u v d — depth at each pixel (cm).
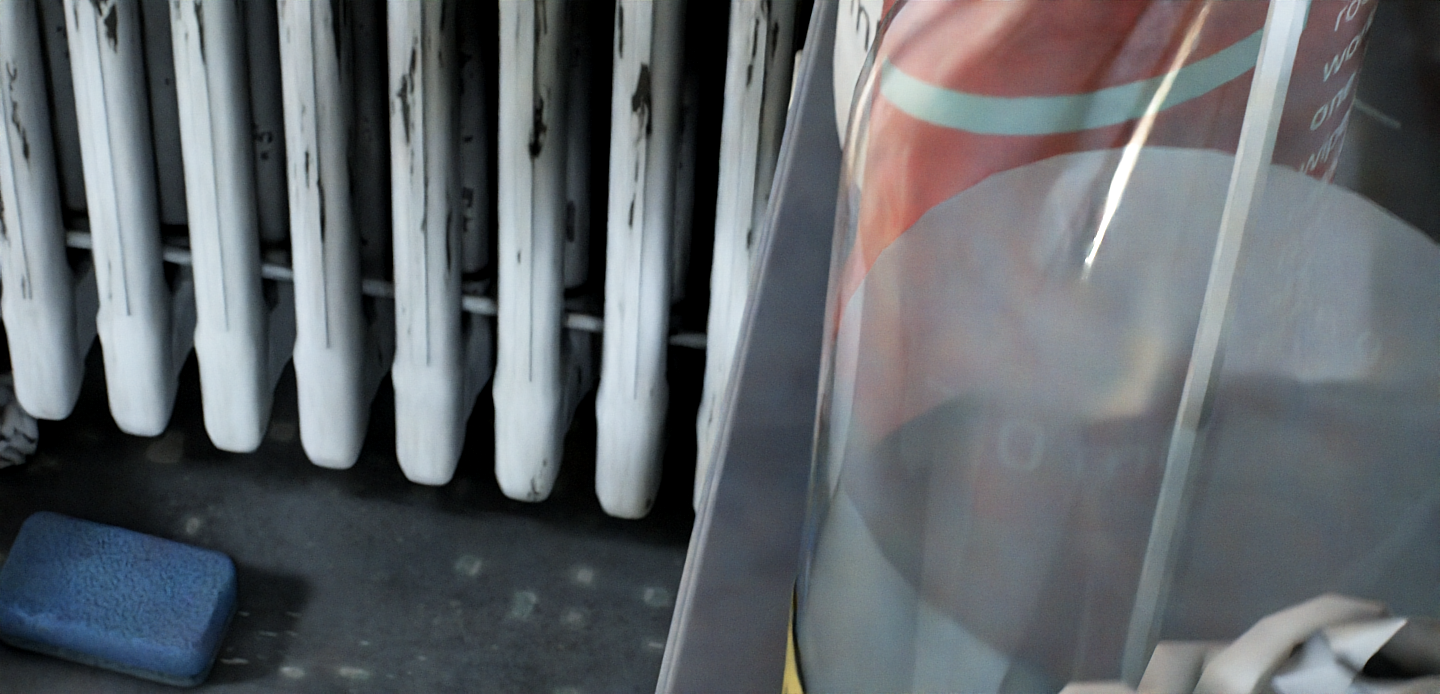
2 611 164.8
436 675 167.1
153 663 164.7
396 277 154.0
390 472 174.6
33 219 155.1
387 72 155.6
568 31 143.3
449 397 159.2
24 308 159.5
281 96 156.8
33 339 160.9
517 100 144.1
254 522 172.3
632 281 150.9
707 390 156.1
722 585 56.6
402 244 152.0
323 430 162.2
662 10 139.0
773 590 56.6
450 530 172.6
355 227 154.2
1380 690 33.4
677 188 155.8
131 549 167.1
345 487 173.9
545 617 169.5
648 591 170.8
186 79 146.6
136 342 159.7
